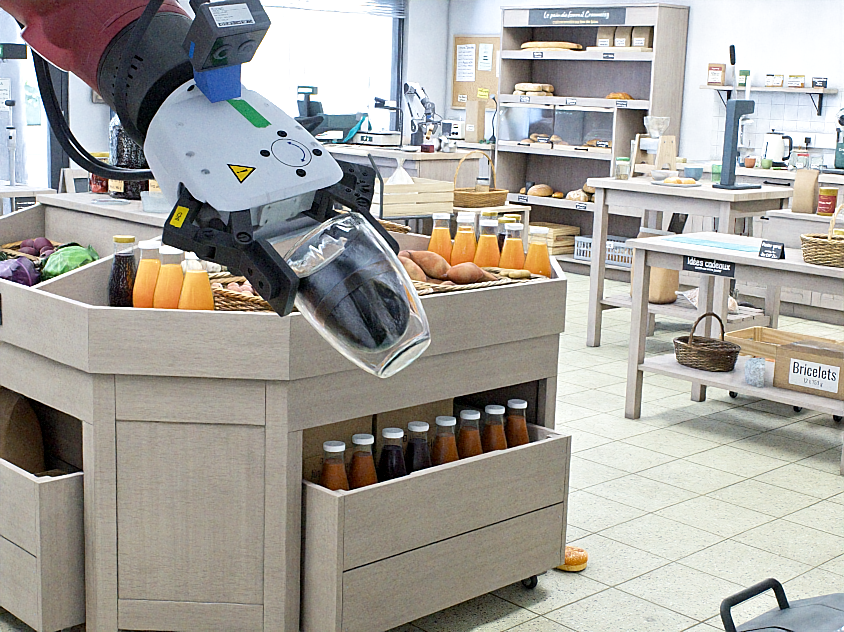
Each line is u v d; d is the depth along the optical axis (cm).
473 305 319.5
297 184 78.8
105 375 283.1
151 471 287.6
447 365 318.0
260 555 290.9
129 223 346.3
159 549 291.1
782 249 475.4
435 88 1050.1
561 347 670.9
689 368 521.8
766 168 793.1
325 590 290.6
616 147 893.2
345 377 294.4
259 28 77.5
